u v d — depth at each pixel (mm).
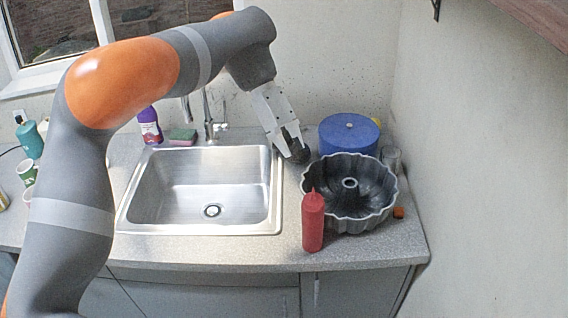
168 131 1303
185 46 574
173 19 4542
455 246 718
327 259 855
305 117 1298
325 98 1247
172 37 559
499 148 534
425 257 851
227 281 978
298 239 906
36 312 338
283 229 933
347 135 1097
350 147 1053
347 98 1247
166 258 859
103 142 503
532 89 424
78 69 405
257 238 911
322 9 1034
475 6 561
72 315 378
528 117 441
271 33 746
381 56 1140
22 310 325
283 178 1085
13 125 1263
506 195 513
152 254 867
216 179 1301
